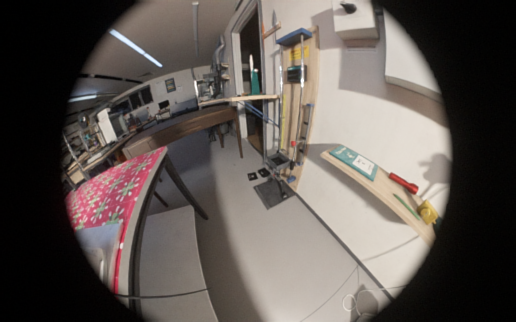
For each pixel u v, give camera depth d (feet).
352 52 0.716
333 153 1.230
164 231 1.602
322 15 0.637
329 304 0.671
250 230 2.450
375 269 0.719
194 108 11.210
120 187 0.641
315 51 1.157
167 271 0.936
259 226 2.535
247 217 2.773
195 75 10.764
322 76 1.352
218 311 0.772
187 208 2.191
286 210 2.874
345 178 1.573
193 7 1.396
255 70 1.936
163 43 3.062
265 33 1.809
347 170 1.000
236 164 4.859
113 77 2.515
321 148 1.956
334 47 0.888
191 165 4.953
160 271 0.884
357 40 0.545
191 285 0.859
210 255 1.854
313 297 0.919
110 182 0.679
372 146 1.012
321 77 1.378
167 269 0.968
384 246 0.726
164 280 0.773
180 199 3.227
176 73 9.367
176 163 5.172
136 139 1.922
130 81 4.819
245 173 4.330
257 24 3.606
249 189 3.634
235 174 4.305
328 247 1.786
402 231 0.496
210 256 1.833
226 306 0.895
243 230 2.453
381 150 0.891
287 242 2.109
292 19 1.074
